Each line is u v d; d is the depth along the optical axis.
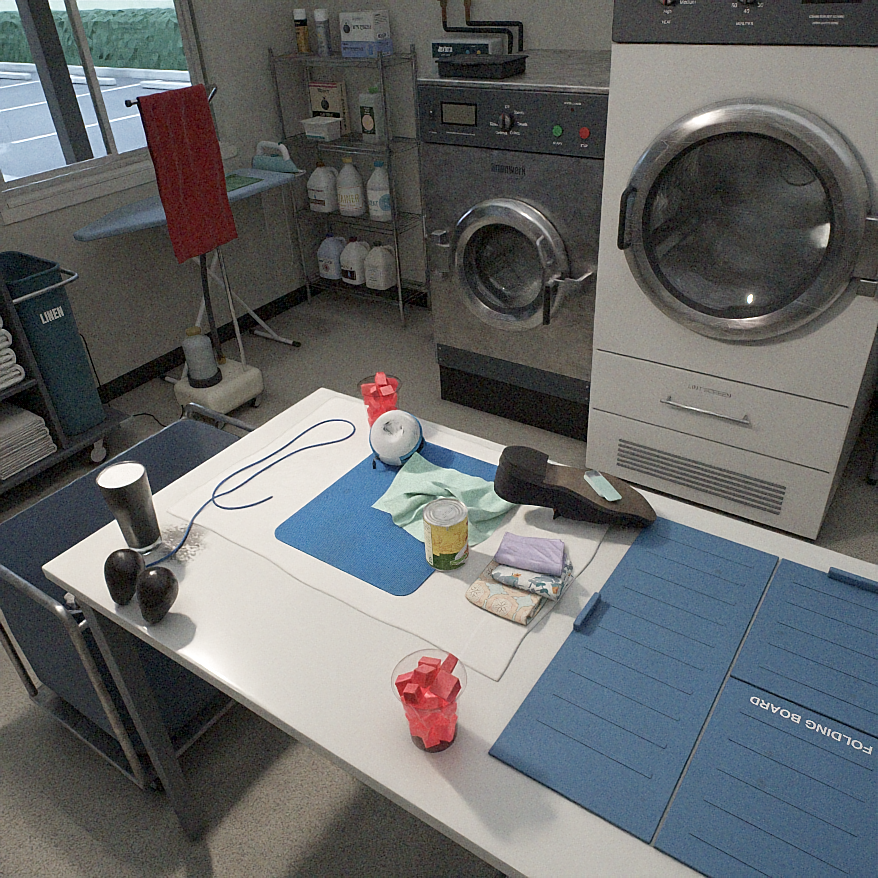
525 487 1.347
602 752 0.988
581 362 2.992
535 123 2.615
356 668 1.134
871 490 2.843
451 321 3.274
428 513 1.269
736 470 2.629
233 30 3.742
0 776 2.026
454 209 2.985
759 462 2.563
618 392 2.748
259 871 1.780
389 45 3.673
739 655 1.109
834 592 1.203
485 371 3.306
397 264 4.075
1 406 3.048
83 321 3.510
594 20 3.188
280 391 3.728
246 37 3.815
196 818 1.830
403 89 3.874
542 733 1.018
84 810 1.931
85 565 1.361
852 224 2.005
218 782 1.977
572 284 2.742
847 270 2.068
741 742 0.990
